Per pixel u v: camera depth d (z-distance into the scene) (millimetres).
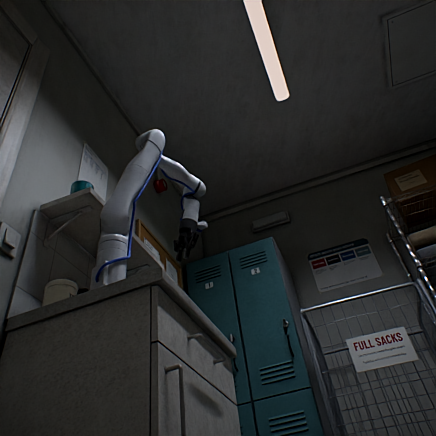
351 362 2469
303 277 2900
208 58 2542
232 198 3480
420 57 2723
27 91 1684
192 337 1174
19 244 1363
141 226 2280
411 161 3194
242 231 3330
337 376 2376
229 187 3380
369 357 1883
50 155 1706
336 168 3369
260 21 2339
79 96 2150
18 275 1299
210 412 1163
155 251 2345
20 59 1743
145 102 2711
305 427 1928
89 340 1069
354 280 2762
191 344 1192
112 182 2164
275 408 2016
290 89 2774
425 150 3209
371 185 3180
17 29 1802
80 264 1625
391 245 2789
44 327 1148
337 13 2446
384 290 2048
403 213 2662
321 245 3006
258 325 2294
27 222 1435
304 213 3230
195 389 1117
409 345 1864
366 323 2573
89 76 2362
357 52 2642
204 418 1112
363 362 1878
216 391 1258
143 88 2636
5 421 1016
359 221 3022
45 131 1734
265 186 3423
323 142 3149
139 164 1563
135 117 2785
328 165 3333
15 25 1795
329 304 2090
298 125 3002
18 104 1599
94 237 1633
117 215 1379
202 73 2609
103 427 919
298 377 2063
